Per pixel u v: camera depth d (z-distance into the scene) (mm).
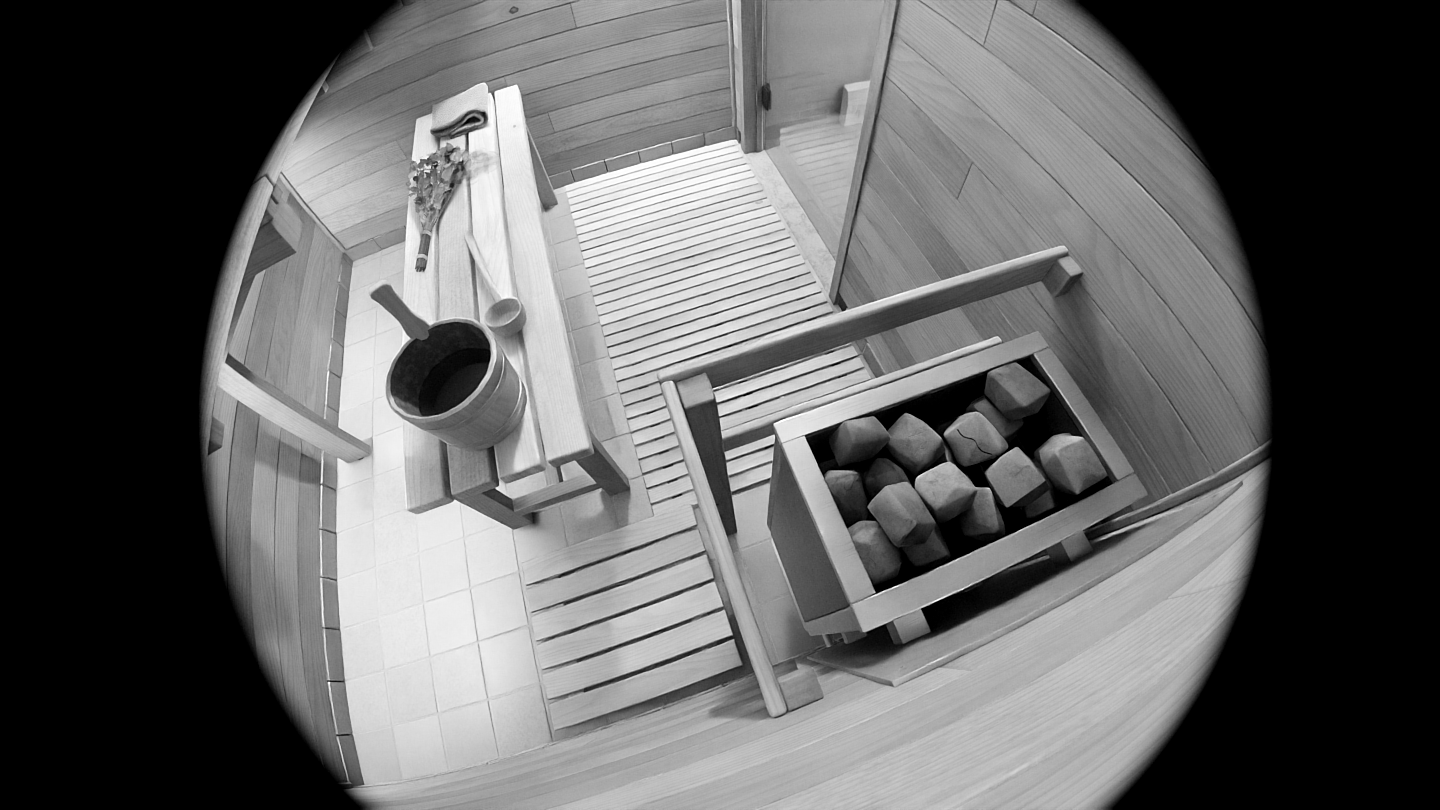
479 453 919
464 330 879
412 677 1162
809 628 929
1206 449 538
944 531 667
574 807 327
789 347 629
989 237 828
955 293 658
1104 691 165
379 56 1266
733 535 1308
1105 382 682
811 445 627
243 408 1090
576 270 1759
